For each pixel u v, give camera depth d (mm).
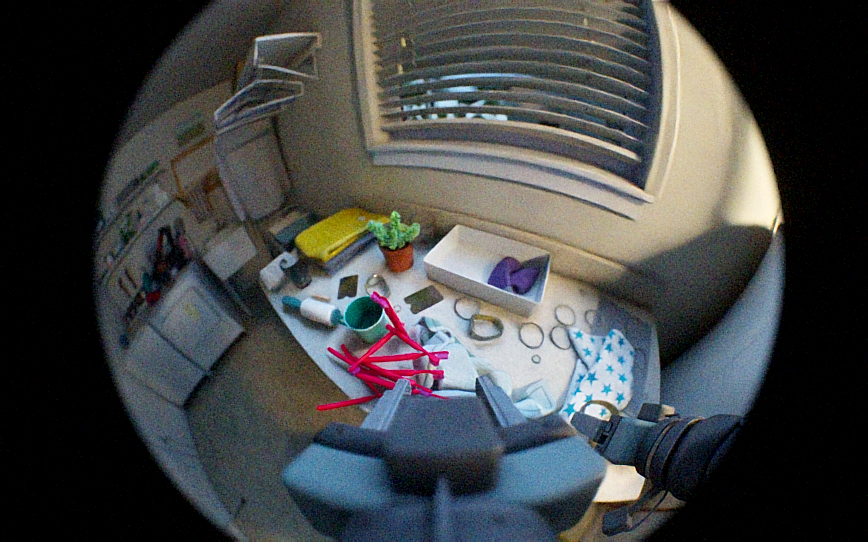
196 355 697
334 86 536
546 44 228
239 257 1226
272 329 1362
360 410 947
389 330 393
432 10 241
